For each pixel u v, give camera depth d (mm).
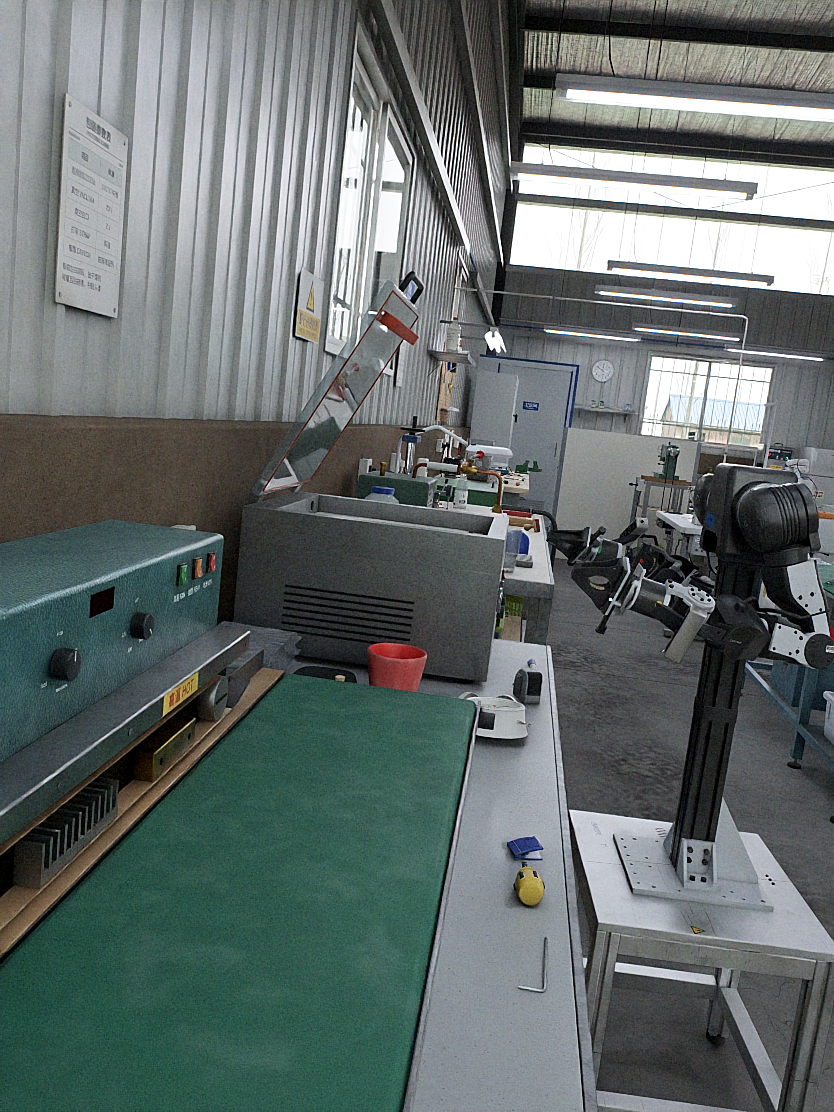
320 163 2840
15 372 1332
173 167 1779
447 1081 724
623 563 1409
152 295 1761
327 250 3088
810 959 1514
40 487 1172
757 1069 1708
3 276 1272
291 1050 589
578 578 1425
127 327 1672
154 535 1144
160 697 930
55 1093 531
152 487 1529
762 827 3168
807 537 1452
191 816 895
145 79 1617
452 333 6214
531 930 956
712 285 12778
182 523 1688
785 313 12808
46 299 1385
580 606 6848
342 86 3002
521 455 11834
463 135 6630
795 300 12759
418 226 5014
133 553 1008
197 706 1120
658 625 6473
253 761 1047
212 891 765
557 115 12348
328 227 3061
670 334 13029
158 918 717
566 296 13111
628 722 4170
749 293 12736
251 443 2047
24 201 1299
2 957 656
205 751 1065
